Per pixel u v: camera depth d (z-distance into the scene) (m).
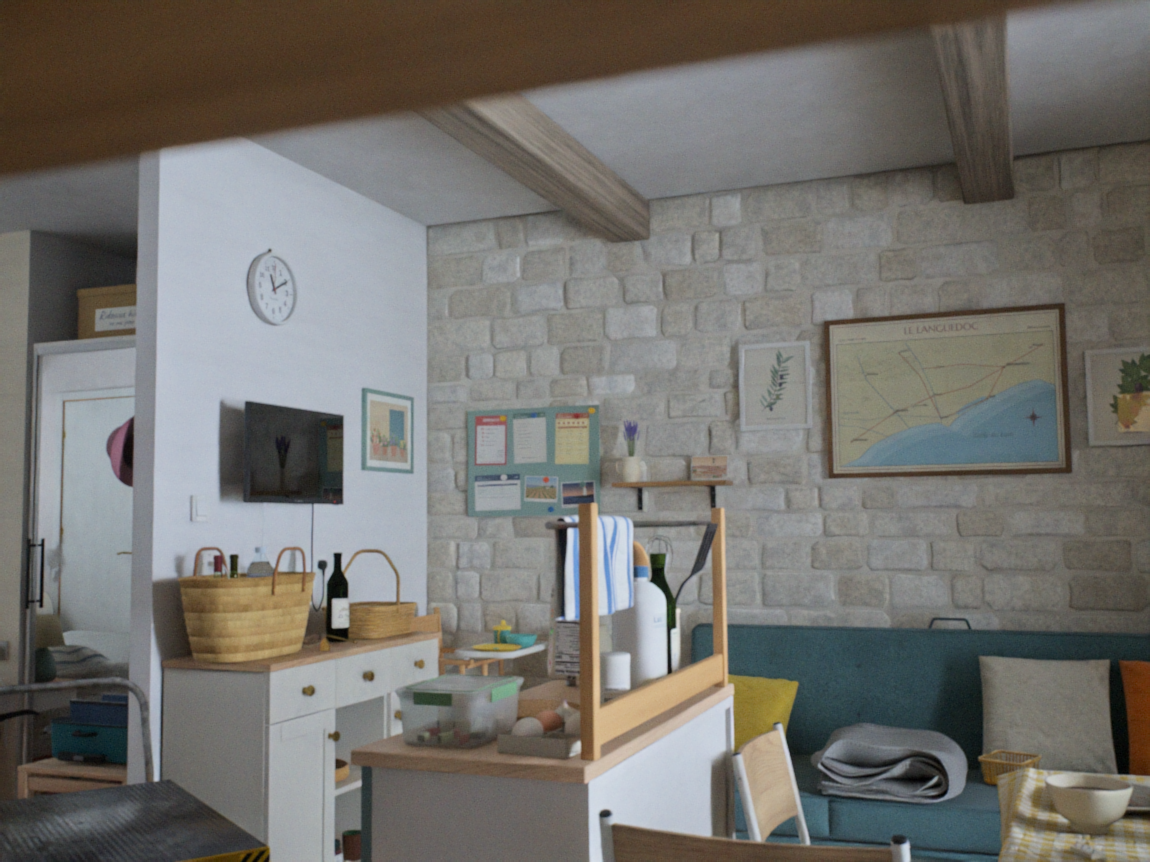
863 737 3.699
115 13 0.140
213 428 3.655
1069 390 4.017
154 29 0.144
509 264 4.856
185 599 3.290
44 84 0.162
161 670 3.395
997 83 3.024
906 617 4.164
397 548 4.693
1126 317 3.958
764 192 4.470
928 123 3.782
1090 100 3.589
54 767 3.545
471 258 4.925
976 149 3.562
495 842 1.561
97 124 0.178
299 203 4.142
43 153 0.191
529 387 4.782
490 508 4.798
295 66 0.156
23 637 4.903
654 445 4.565
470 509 4.833
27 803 2.521
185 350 3.546
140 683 3.364
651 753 1.768
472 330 4.899
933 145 4.005
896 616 4.181
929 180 4.237
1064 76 3.391
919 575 4.161
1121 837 1.756
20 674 4.881
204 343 3.630
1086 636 3.788
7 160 0.195
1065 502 3.991
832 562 4.269
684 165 4.202
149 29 0.144
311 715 3.424
